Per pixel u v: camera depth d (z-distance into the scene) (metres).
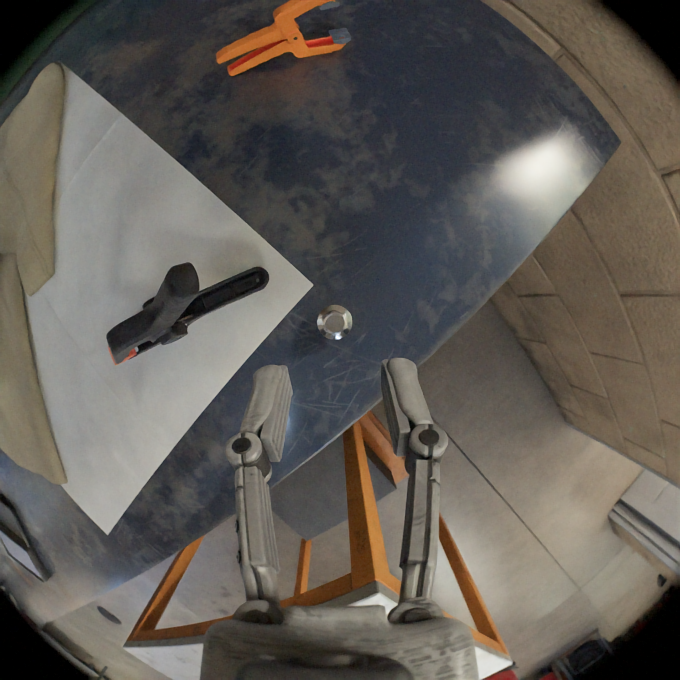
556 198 0.159
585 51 0.160
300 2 0.097
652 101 0.134
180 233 0.160
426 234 0.162
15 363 0.161
